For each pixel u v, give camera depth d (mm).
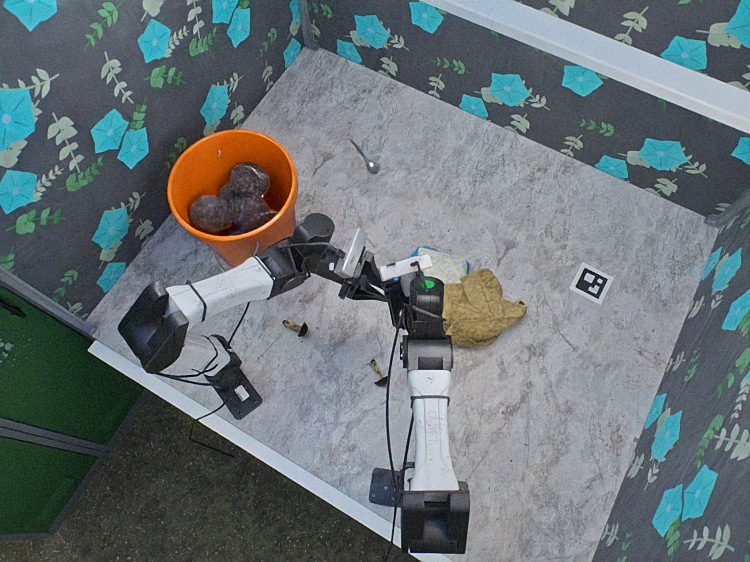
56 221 1135
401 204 1471
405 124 1567
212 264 1413
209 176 1303
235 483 1959
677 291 1368
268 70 1566
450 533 798
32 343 1395
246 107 1554
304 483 1216
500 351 1318
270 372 1306
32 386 1464
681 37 1086
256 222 1284
